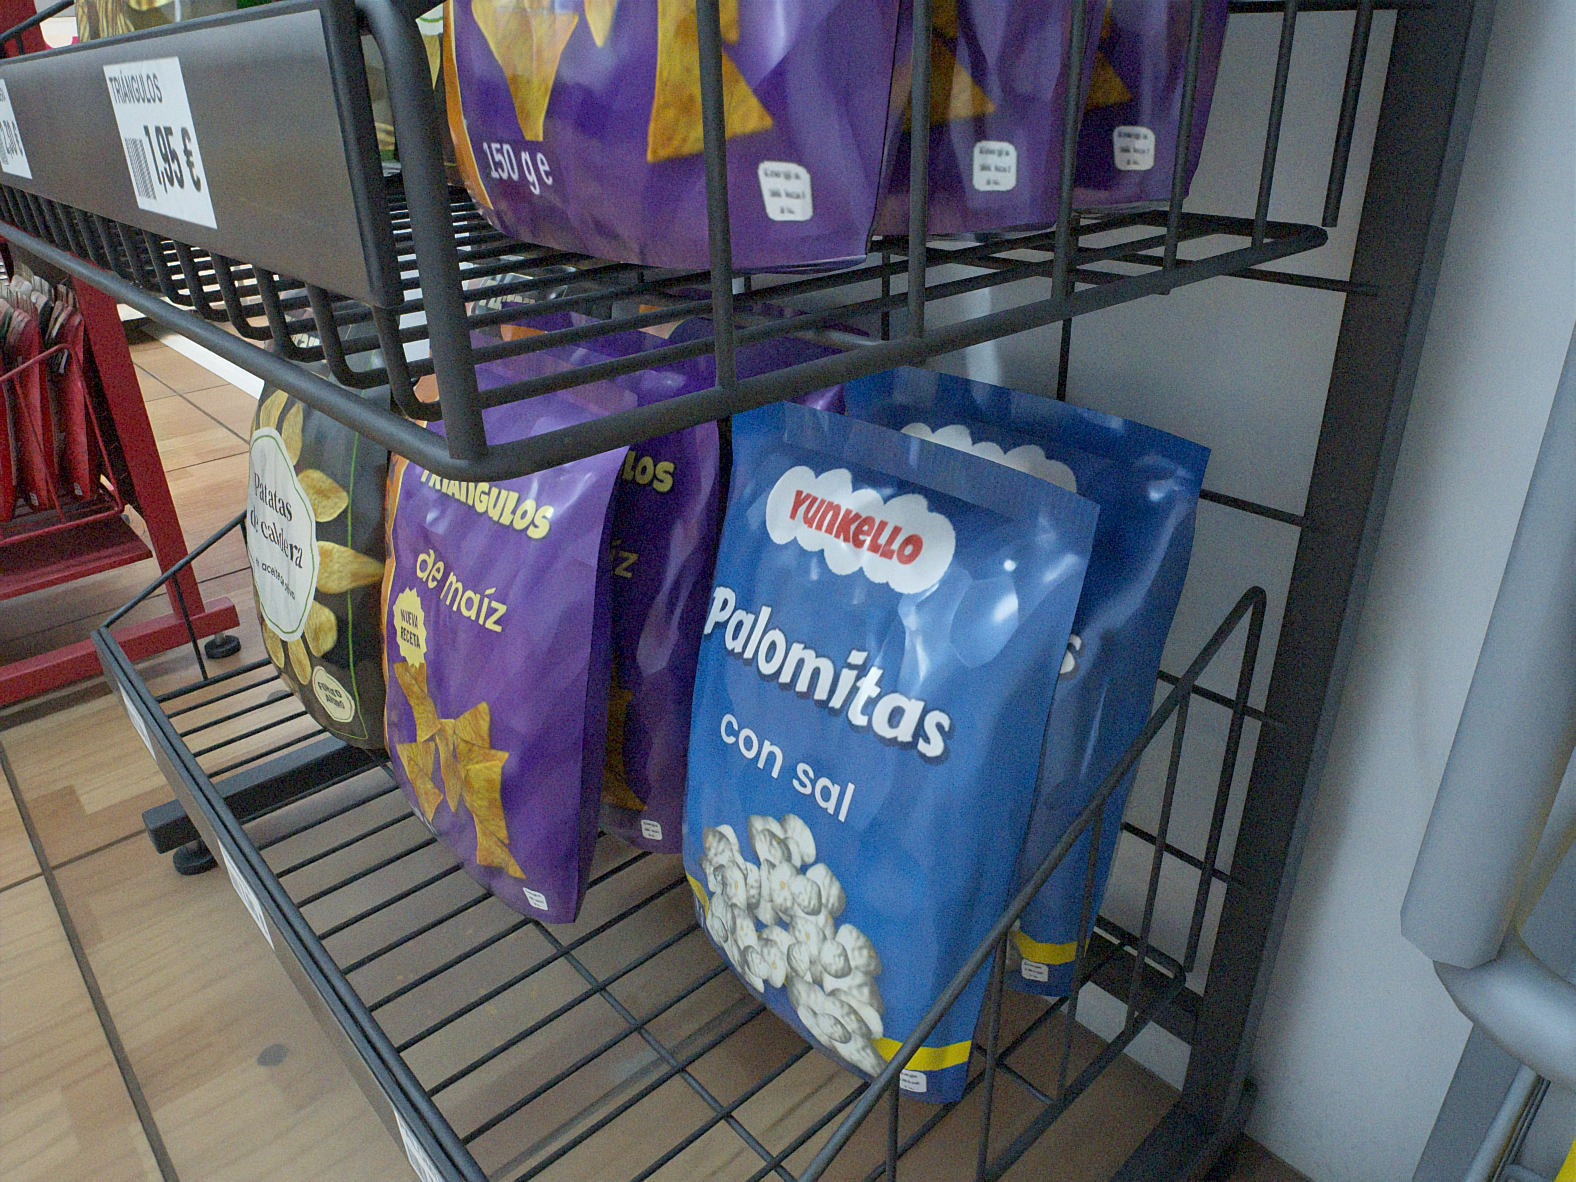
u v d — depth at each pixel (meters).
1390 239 0.334
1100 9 0.261
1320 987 0.500
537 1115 0.590
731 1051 0.627
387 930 0.721
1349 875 0.470
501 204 0.298
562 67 0.247
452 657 0.479
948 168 0.271
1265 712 0.422
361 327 0.571
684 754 0.523
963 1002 0.389
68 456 0.971
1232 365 0.437
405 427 0.172
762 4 0.214
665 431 0.180
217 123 0.174
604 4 0.236
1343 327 0.354
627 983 0.675
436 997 0.667
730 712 0.420
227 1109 0.596
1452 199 0.332
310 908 0.741
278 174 0.160
